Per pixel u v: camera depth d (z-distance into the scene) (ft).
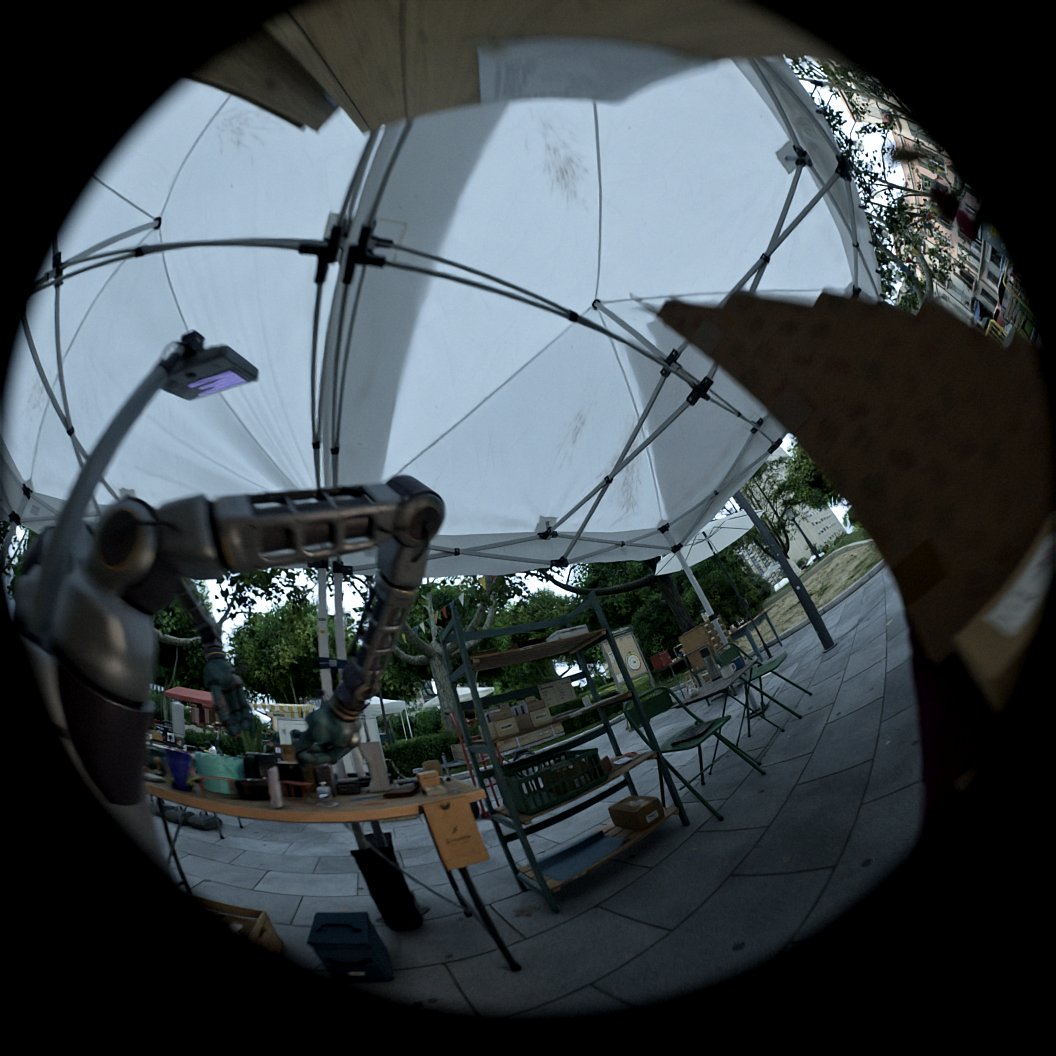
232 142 1.128
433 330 4.056
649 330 6.713
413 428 5.257
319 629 4.091
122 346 2.095
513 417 6.457
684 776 4.896
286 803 1.383
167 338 2.713
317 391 3.710
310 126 0.590
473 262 3.558
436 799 1.870
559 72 0.522
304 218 2.210
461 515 6.872
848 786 1.313
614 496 8.726
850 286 4.489
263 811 1.039
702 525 9.307
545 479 7.417
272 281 2.603
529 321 5.225
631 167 3.134
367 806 1.642
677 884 1.449
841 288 4.603
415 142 1.881
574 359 6.751
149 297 2.188
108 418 2.284
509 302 4.527
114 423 0.765
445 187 2.522
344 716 1.788
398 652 23.903
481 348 4.884
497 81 0.576
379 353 3.774
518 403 6.407
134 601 0.545
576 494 8.055
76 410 1.616
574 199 3.545
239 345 3.057
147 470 3.140
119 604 0.443
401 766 13.458
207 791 0.978
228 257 2.246
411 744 14.770
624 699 4.572
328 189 2.035
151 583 0.617
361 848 2.020
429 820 1.624
